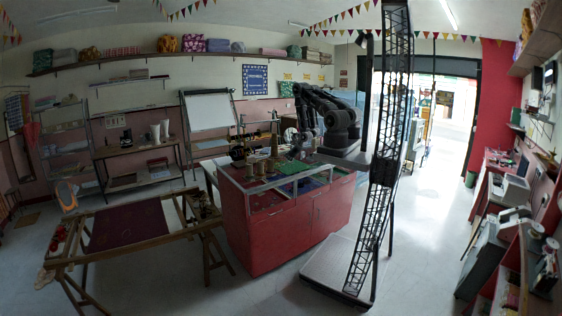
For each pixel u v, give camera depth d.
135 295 1.156
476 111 2.808
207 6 2.409
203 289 1.365
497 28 1.610
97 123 2.513
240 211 1.315
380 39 4.057
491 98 2.341
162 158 3.164
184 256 1.693
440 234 1.850
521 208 0.822
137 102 2.871
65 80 1.980
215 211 1.489
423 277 1.357
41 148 1.891
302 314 1.194
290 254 1.634
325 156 1.127
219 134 3.950
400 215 2.309
